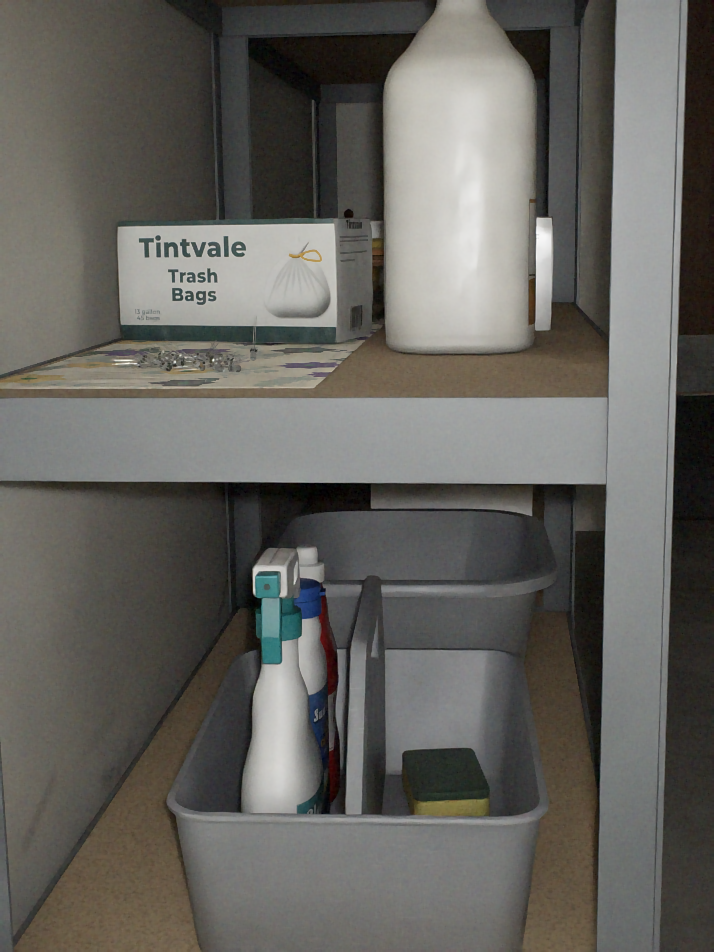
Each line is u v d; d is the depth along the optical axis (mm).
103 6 1233
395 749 1232
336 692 1165
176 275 1157
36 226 1056
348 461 788
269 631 912
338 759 1175
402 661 1225
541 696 1436
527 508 1792
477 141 992
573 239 1659
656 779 800
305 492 2566
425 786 1123
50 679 1095
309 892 901
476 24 1021
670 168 735
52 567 1099
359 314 1176
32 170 1046
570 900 1004
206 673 1525
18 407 802
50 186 1089
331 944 911
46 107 1078
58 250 1110
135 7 1342
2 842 852
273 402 786
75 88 1152
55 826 1109
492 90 985
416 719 1228
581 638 2025
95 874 1055
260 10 1643
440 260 1011
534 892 1017
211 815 885
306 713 959
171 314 1165
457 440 779
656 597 780
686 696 1772
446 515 1654
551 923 971
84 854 1089
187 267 1153
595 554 2533
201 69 1643
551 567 1379
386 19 1630
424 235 1010
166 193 1472
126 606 1320
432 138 996
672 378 756
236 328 1149
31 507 1048
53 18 1094
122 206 1299
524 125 1002
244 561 1779
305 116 2540
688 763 1554
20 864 1028
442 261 1011
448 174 999
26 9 1031
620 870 813
